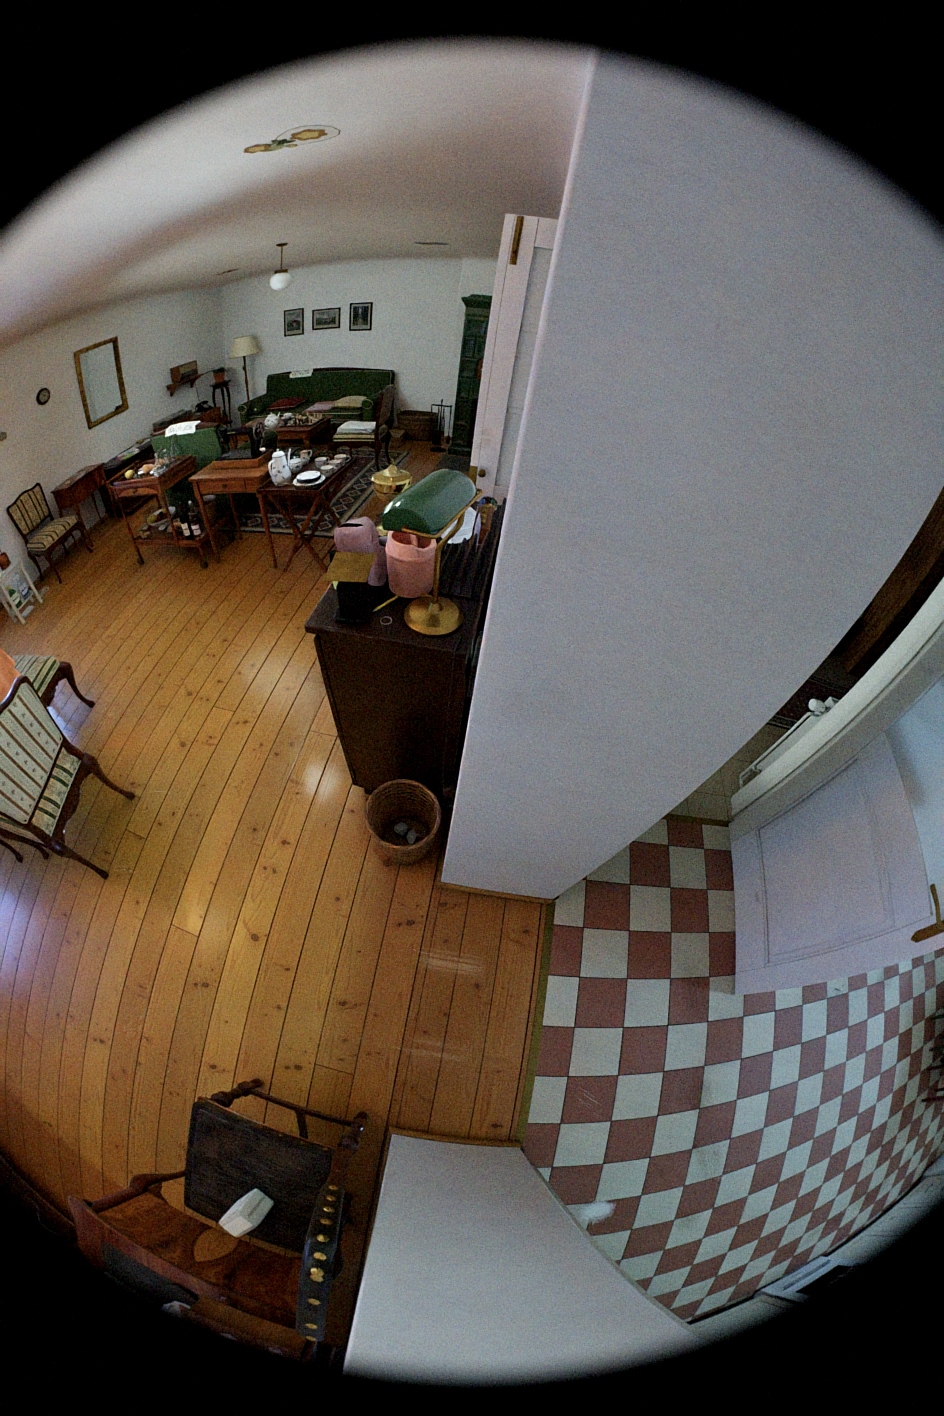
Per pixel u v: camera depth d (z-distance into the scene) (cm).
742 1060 110.0
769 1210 50.1
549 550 38.7
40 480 197.1
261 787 166.2
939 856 60.7
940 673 70.7
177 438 217.8
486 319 292.7
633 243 14.9
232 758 172.2
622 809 80.1
